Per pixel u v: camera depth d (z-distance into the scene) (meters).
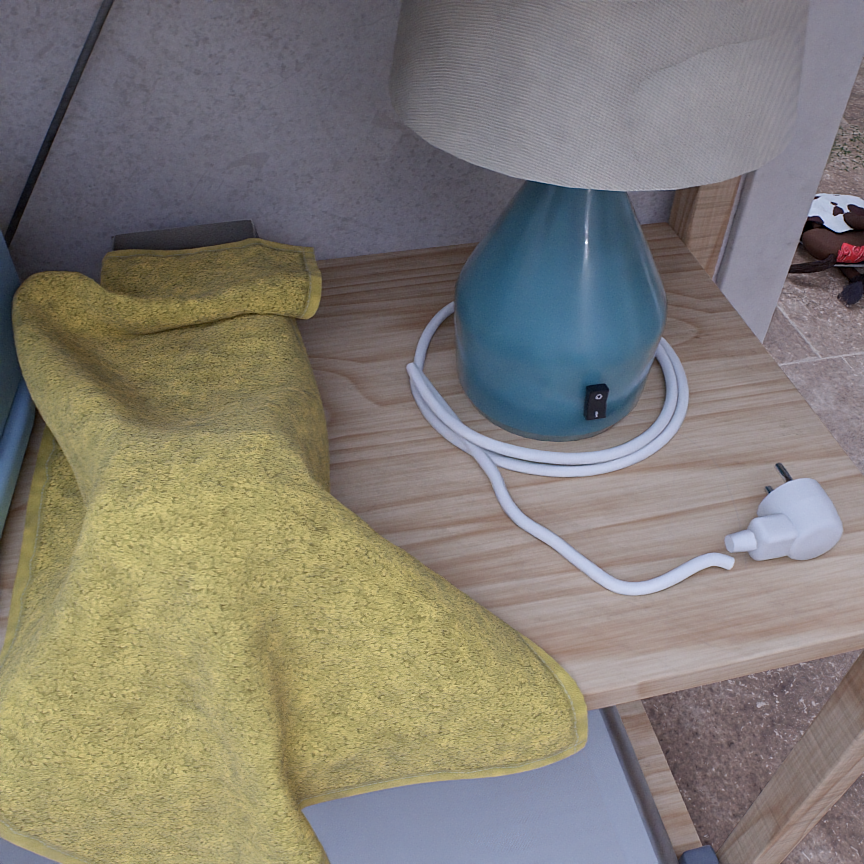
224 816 0.381
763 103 0.351
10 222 0.572
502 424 0.519
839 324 1.626
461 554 0.460
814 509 0.439
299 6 0.537
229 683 0.339
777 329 1.611
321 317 0.604
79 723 0.349
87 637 0.341
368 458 0.509
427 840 0.769
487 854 0.805
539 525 0.464
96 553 0.334
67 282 0.482
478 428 0.528
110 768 0.360
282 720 0.355
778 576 0.452
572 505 0.485
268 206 0.630
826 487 0.498
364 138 0.610
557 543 0.457
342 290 0.627
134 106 0.557
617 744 0.831
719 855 0.779
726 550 0.464
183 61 0.544
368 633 0.362
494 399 0.507
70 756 0.353
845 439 1.405
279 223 0.642
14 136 0.552
